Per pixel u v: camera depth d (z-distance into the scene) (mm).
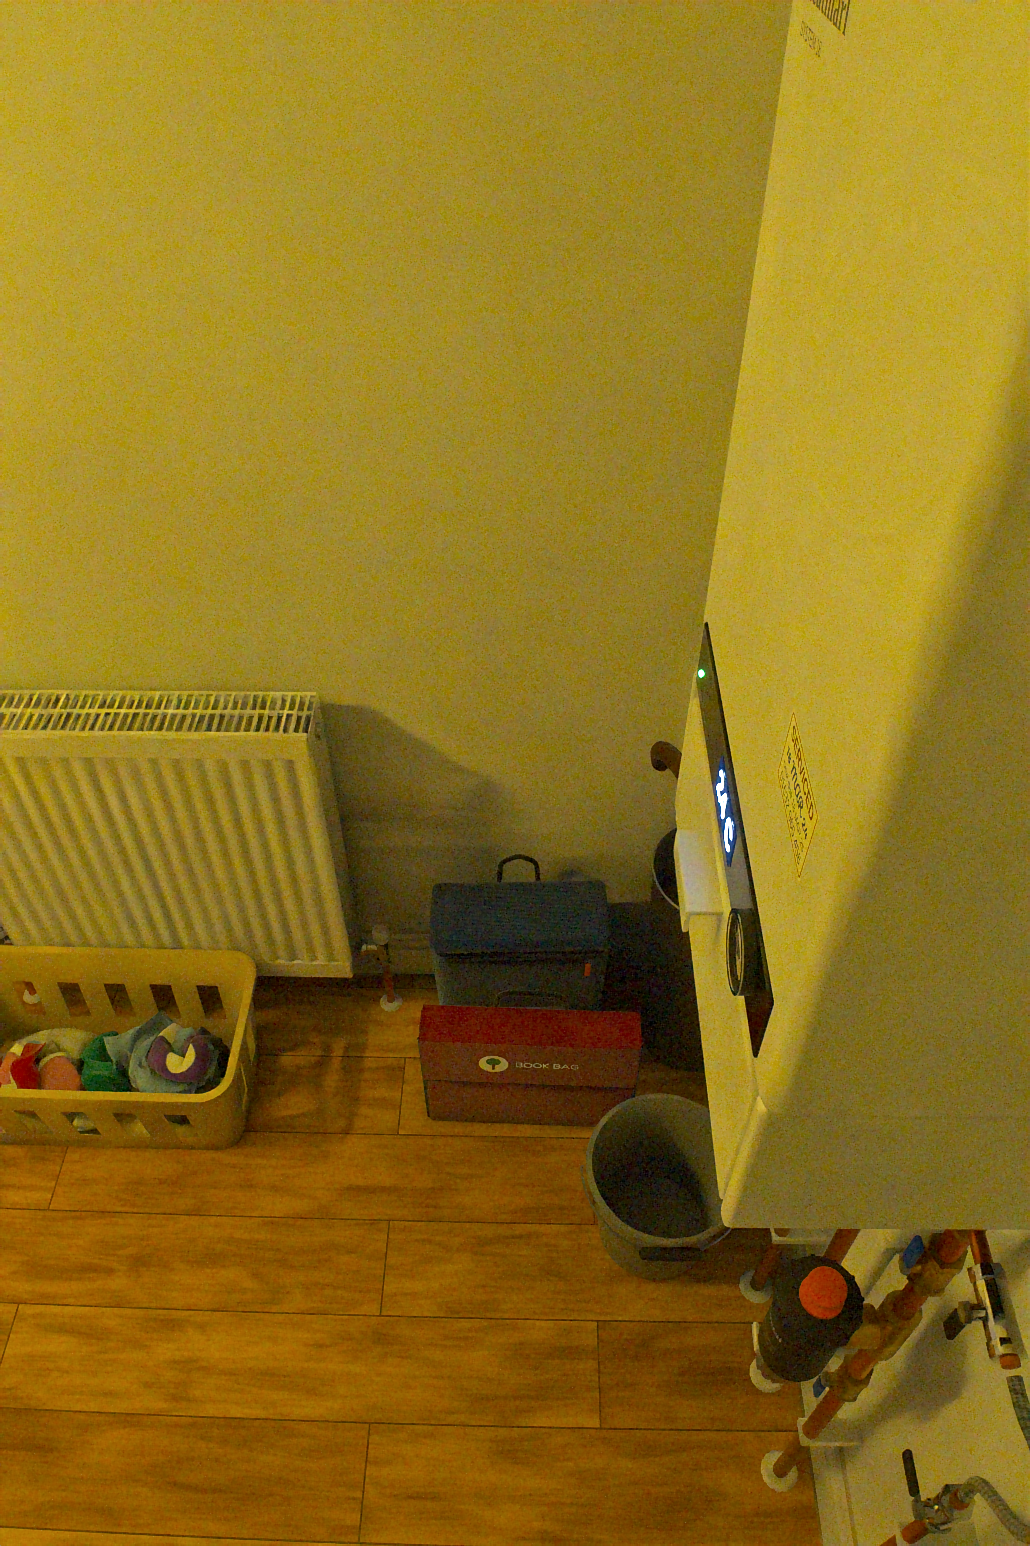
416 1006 2079
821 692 499
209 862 1732
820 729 500
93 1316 1679
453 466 1359
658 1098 1692
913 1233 1066
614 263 1177
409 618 1530
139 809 1640
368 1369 1624
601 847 1871
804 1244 1637
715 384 1273
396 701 1642
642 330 1230
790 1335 1012
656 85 1053
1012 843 445
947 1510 885
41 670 1614
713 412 1299
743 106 1064
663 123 1077
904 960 505
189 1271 1728
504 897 1810
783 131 578
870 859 456
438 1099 1852
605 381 1274
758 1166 662
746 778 671
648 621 1524
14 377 1285
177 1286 1712
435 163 1109
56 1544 1462
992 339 312
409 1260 1740
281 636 1558
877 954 502
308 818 1653
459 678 1607
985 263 317
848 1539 1375
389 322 1230
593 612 1515
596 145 1093
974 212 324
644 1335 1656
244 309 1222
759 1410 1579
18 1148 1877
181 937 1882
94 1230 1775
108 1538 1468
